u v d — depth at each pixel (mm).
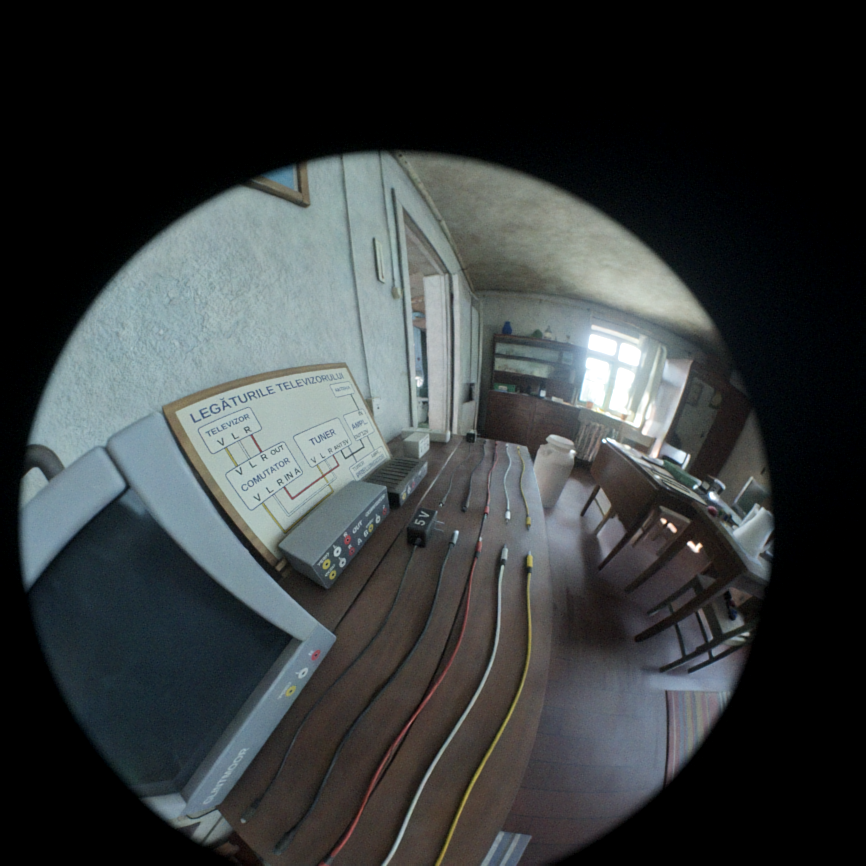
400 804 76
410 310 583
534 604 229
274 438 291
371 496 338
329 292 291
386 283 418
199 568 79
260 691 120
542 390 1646
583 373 1399
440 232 461
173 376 142
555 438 1250
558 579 975
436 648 208
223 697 86
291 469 321
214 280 99
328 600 268
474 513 388
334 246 205
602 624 693
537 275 741
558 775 256
